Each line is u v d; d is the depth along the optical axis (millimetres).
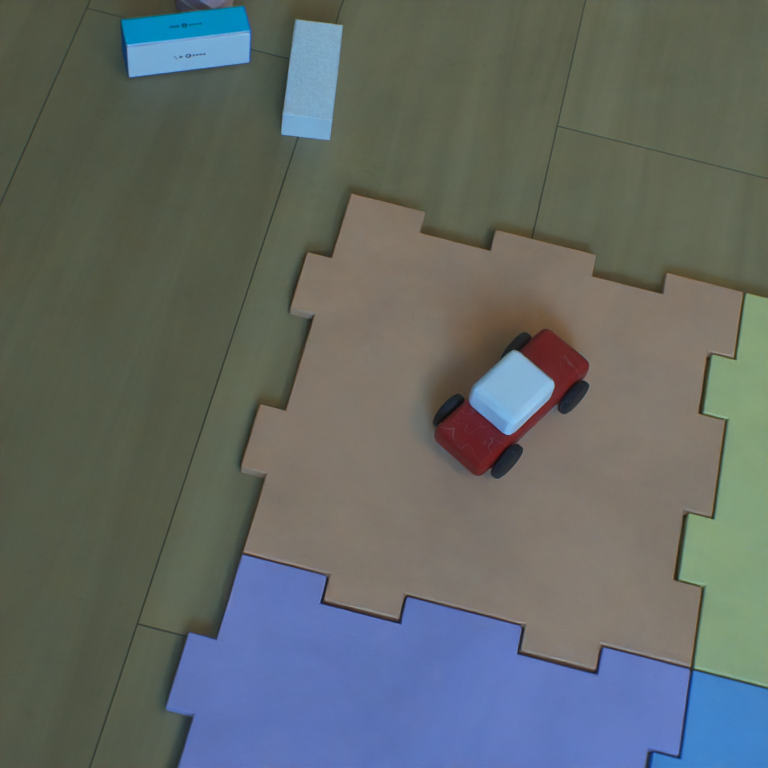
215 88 1215
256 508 1038
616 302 1147
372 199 1168
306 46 1213
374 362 1101
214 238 1148
